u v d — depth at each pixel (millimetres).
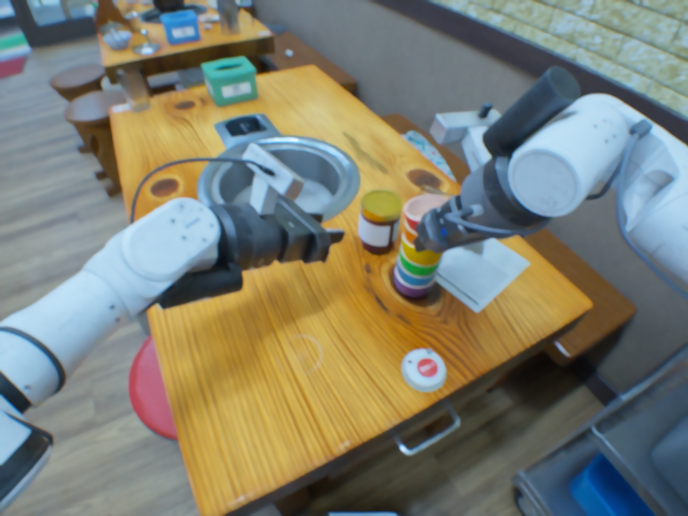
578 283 1059
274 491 470
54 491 1026
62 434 1142
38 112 2615
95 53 3430
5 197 1942
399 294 667
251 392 541
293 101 1152
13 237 1735
